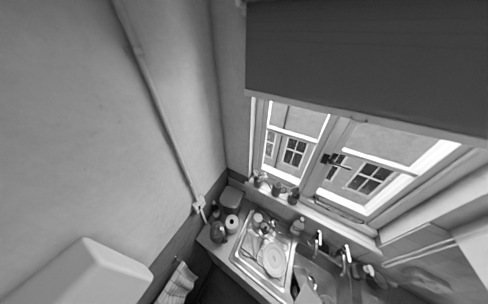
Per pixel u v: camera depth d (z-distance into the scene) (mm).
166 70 460
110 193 409
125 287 421
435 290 677
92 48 299
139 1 348
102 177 380
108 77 335
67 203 331
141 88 407
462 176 488
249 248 955
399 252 704
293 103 524
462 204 470
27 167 266
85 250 350
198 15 512
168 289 720
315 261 1018
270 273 846
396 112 394
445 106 342
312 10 373
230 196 1043
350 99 433
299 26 404
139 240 551
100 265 338
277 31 437
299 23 400
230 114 803
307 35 405
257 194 1120
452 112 342
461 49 290
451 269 609
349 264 903
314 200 938
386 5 310
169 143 554
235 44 572
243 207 1189
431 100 349
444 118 354
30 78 243
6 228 263
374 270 819
